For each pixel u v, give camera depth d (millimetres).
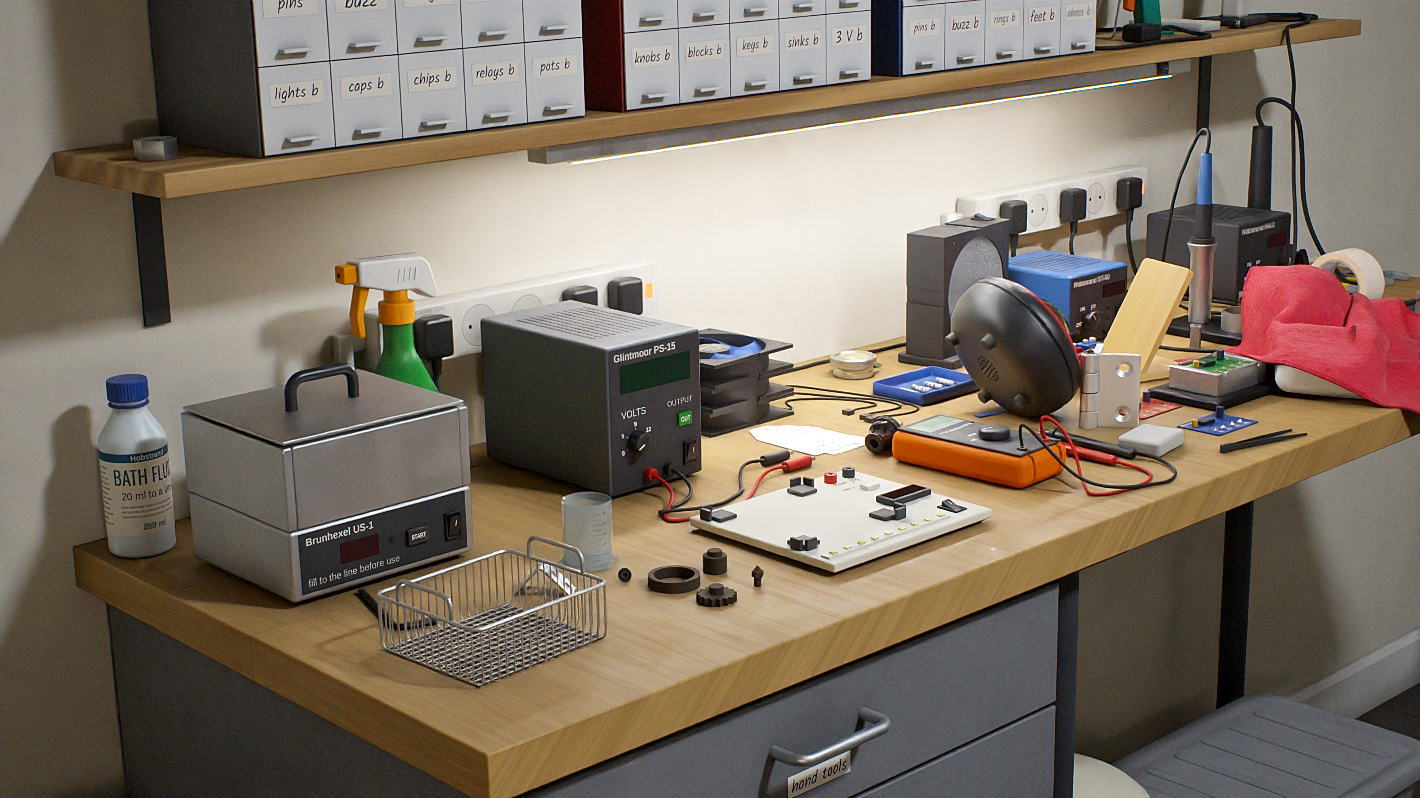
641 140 1870
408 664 1468
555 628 1531
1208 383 2105
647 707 1410
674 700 1427
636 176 2112
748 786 1516
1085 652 2837
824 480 1834
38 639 1739
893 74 2105
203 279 1787
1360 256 2460
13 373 1682
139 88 1714
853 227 2354
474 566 1671
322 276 1871
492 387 1931
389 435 1611
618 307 2055
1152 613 2937
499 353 1912
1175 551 2950
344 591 1619
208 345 1802
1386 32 3101
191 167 1566
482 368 1939
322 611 1576
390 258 1807
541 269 2047
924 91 2112
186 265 1773
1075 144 2616
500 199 1996
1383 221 3197
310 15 1609
